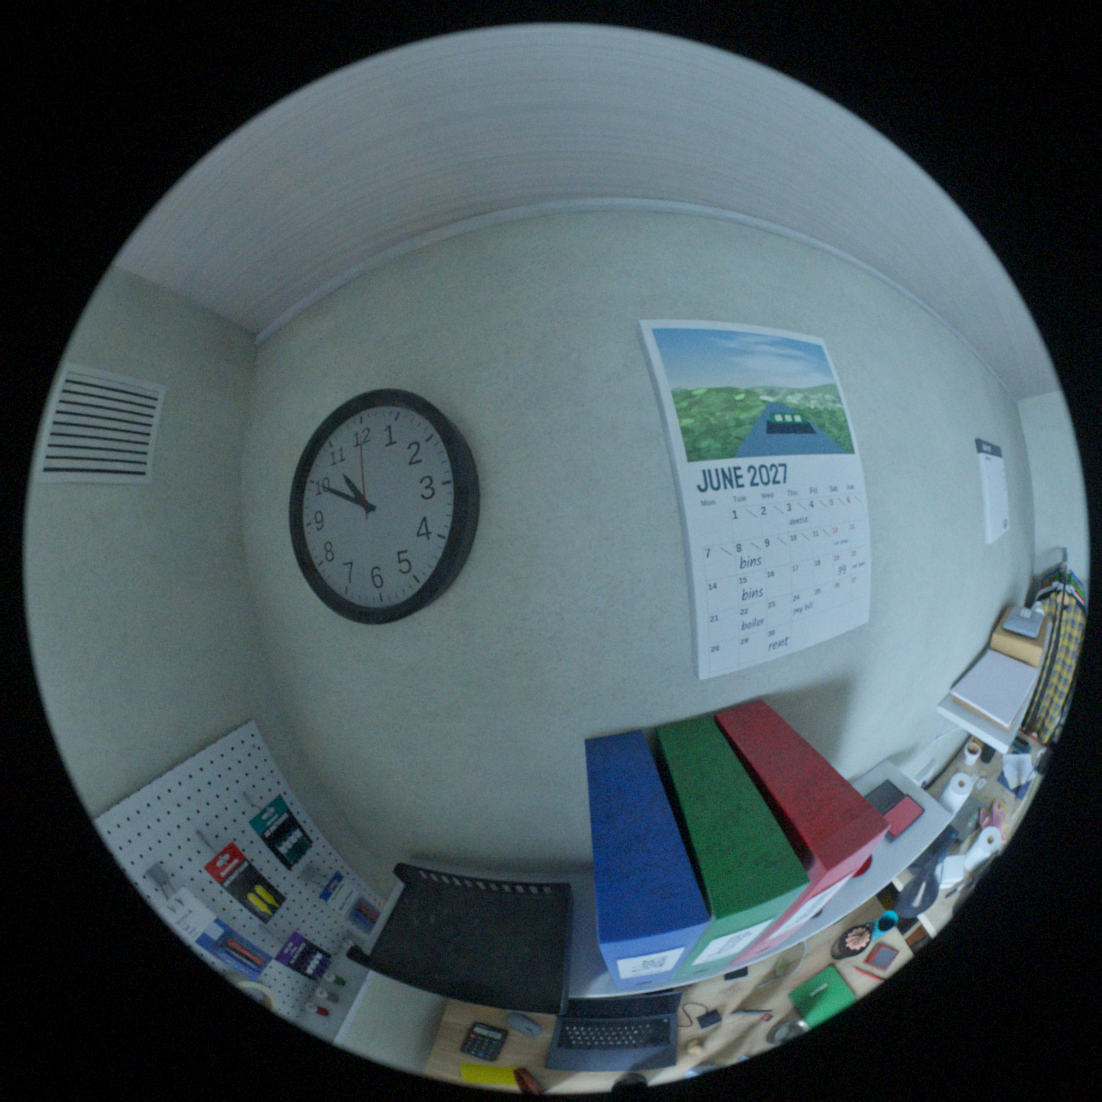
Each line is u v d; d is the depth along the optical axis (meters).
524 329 0.306
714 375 0.274
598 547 0.322
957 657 0.276
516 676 0.341
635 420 0.308
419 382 0.319
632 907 0.108
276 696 0.373
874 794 0.253
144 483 0.141
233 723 0.258
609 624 0.328
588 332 0.301
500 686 0.343
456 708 0.351
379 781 0.379
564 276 0.294
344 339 0.320
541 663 0.337
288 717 0.384
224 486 0.314
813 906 0.075
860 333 0.256
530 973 0.149
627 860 0.152
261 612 0.369
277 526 0.352
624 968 0.089
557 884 0.306
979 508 0.238
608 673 0.333
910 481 0.274
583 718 0.340
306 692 0.374
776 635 0.295
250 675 0.328
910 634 0.294
